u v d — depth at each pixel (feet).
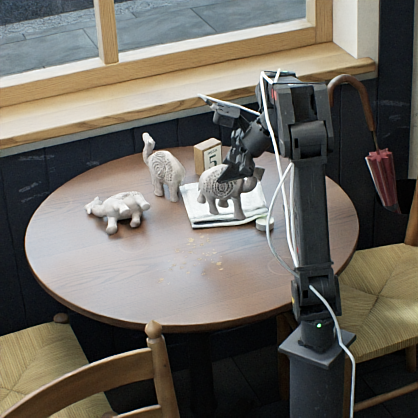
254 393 9.571
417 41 9.177
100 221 7.550
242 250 7.136
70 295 6.778
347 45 9.143
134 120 8.536
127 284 6.857
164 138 8.671
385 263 8.672
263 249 7.133
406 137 9.587
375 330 7.892
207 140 8.030
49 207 7.756
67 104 8.513
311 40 9.302
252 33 9.154
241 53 9.111
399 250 8.827
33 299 8.943
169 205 7.694
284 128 5.756
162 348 5.747
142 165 8.239
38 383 7.585
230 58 9.095
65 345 7.920
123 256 7.144
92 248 7.248
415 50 9.215
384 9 8.848
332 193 7.726
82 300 6.725
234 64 9.036
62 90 8.662
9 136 8.076
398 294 8.339
